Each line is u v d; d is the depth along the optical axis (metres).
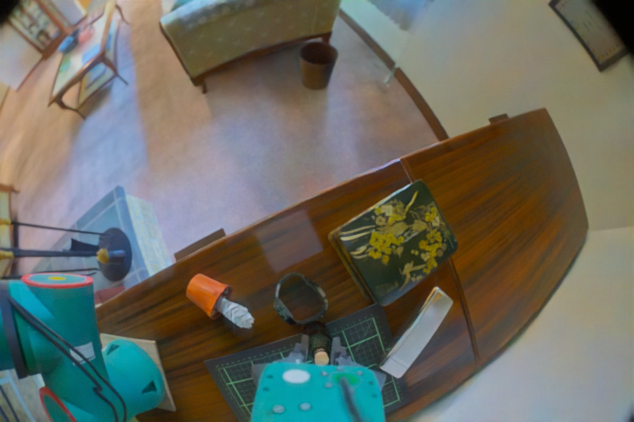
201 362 0.338
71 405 0.126
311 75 0.993
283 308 0.317
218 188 1.077
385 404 0.342
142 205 0.949
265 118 1.106
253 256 0.352
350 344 0.347
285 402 0.139
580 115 0.300
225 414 0.333
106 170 1.056
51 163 1.035
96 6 1.167
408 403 0.346
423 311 0.332
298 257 0.355
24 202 0.998
